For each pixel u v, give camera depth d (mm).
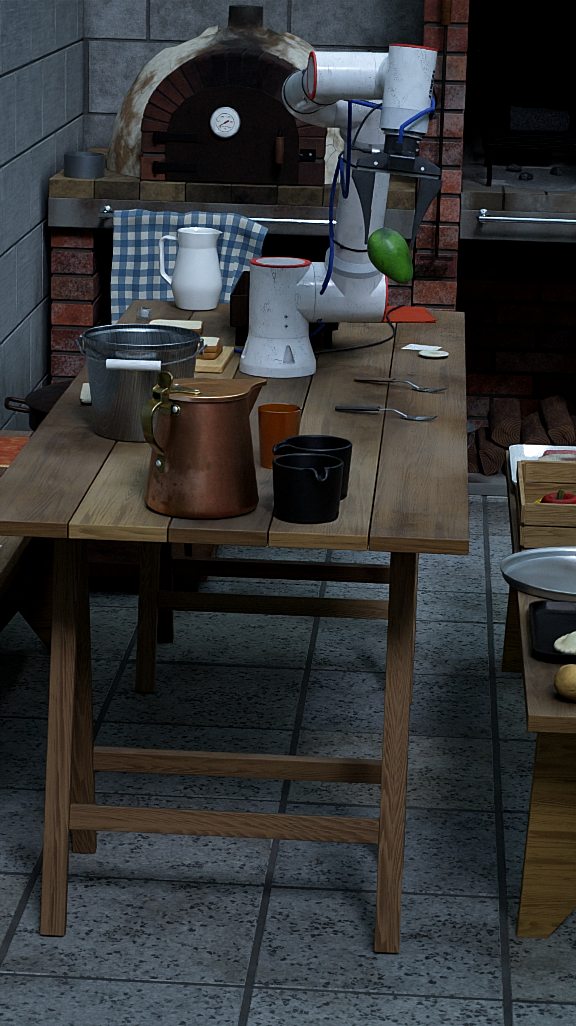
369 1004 3833
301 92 4308
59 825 4032
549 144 6932
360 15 7384
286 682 5337
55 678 4028
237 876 4304
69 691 4027
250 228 6685
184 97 6722
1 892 4214
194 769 4291
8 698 5187
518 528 4769
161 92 6722
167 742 4952
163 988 3868
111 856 4378
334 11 7386
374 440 4274
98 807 4030
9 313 6361
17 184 6397
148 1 7417
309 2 7384
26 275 6598
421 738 5009
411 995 3872
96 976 3906
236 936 4064
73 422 4348
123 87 7481
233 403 3713
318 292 4759
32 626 5487
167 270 6733
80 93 7436
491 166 6829
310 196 6731
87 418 4382
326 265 4770
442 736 5034
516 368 7549
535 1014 3814
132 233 6723
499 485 6964
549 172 7161
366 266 4737
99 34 7448
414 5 7366
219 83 6704
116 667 5403
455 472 4062
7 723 5038
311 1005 3824
